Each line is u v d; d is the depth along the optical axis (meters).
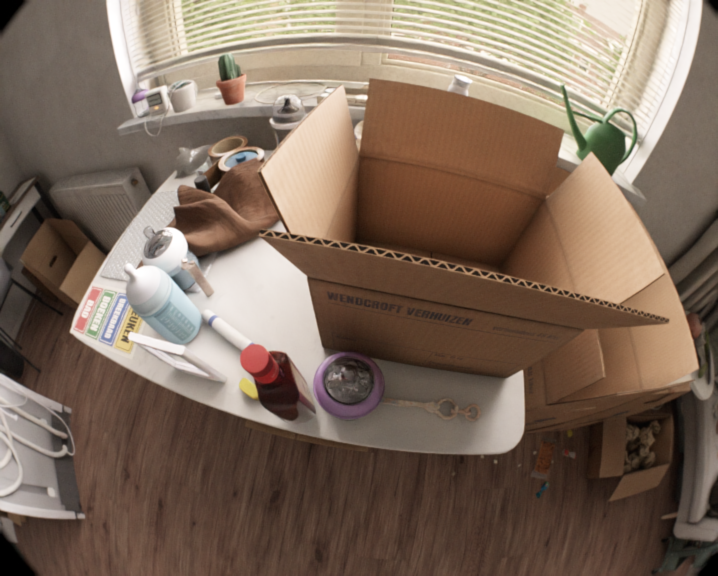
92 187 0.680
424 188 0.348
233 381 0.313
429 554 0.631
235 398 0.301
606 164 0.473
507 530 0.664
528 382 0.436
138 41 0.416
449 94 0.266
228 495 0.714
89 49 0.303
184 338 0.320
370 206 0.393
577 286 0.225
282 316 0.371
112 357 0.301
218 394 0.301
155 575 0.382
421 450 0.282
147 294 0.244
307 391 0.275
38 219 0.958
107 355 0.301
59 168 0.728
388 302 0.221
